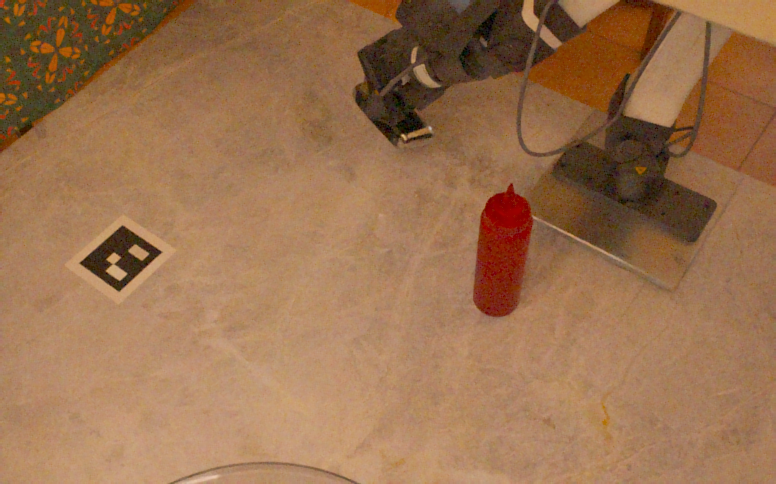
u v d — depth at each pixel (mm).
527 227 895
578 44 2406
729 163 2124
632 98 953
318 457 916
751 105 2240
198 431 939
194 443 930
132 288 1055
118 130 1219
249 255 1079
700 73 906
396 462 909
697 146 2161
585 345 985
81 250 1093
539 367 970
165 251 1087
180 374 982
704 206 1071
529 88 1239
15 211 1137
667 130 964
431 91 1079
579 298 1023
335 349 994
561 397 947
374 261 1066
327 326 1013
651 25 2257
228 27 1346
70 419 953
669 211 1068
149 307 1038
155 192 1147
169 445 930
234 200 1134
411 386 962
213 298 1042
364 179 1147
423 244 1079
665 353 975
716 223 1082
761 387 945
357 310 1024
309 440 928
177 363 990
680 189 1088
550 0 867
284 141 1195
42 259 1087
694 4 170
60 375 987
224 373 980
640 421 927
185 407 956
